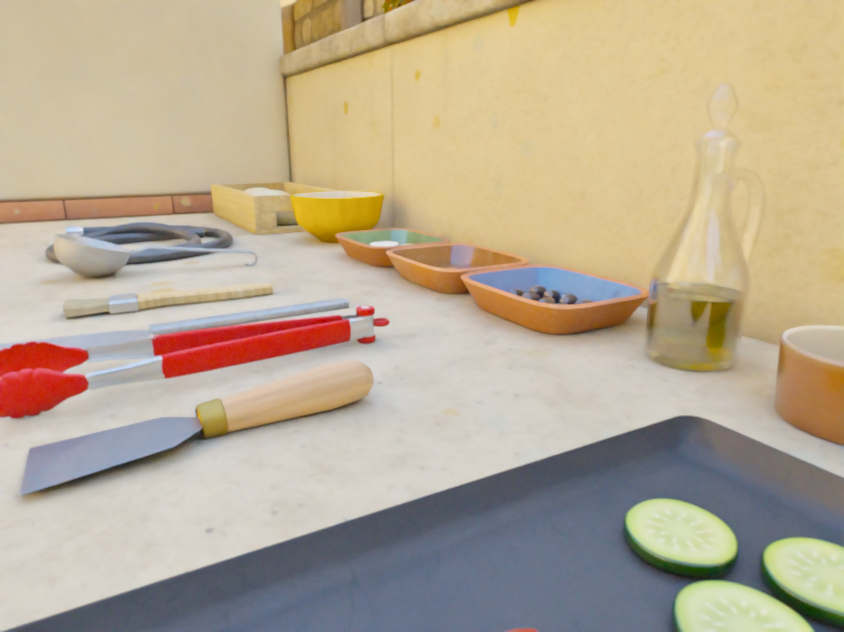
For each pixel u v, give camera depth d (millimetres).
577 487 281
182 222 1271
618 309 519
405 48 966
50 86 1265
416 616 208
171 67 1365
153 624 197
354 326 484
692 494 280
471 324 550
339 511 271
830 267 458
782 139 476
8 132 1250
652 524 246
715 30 511
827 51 440
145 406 380
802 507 268
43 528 259
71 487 290
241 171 1495
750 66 490
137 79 1339
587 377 425
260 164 1513
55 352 419
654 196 588
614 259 644
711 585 212
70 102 1289
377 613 209
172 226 1001
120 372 387
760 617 198
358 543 232
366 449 325
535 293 583
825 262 461
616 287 578
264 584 215
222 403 339
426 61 916
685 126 548
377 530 236
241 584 211
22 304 622
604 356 467
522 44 723
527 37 714
